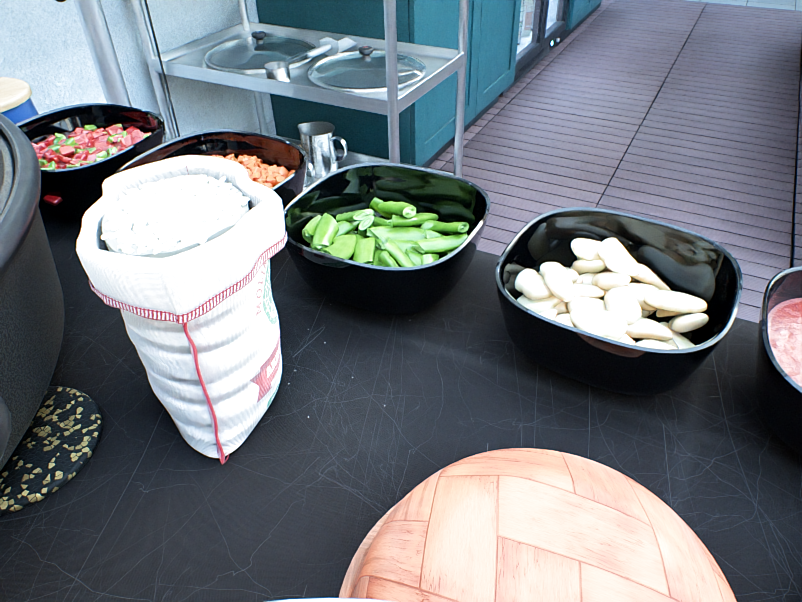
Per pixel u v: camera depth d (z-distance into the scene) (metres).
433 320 0.479
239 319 0.347
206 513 0.349
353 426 0.397
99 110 0.662
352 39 1.788
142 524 0.344
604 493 0.296
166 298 0.307
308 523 0.343
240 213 0.341
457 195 0.520
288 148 0.576
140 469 0.373
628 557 0.269
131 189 0.363
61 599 0.312
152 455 0.381
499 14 2.418
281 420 0.402
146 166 0.376
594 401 0.411
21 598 0.312
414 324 0.476
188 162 0.385
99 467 0.375
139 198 0.350
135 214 0.331
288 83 1.477
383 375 0.433
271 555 0.329
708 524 0.339
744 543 0.330
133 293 0.306
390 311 0.449
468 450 0.381
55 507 0.353
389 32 1.280
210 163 0.383
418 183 0.535
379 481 0.364
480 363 0.441
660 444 0.383
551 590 0.258
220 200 0.353
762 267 1.812
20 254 0.353
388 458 0.377
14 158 0.418
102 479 0.368
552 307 0.426
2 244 0.320
